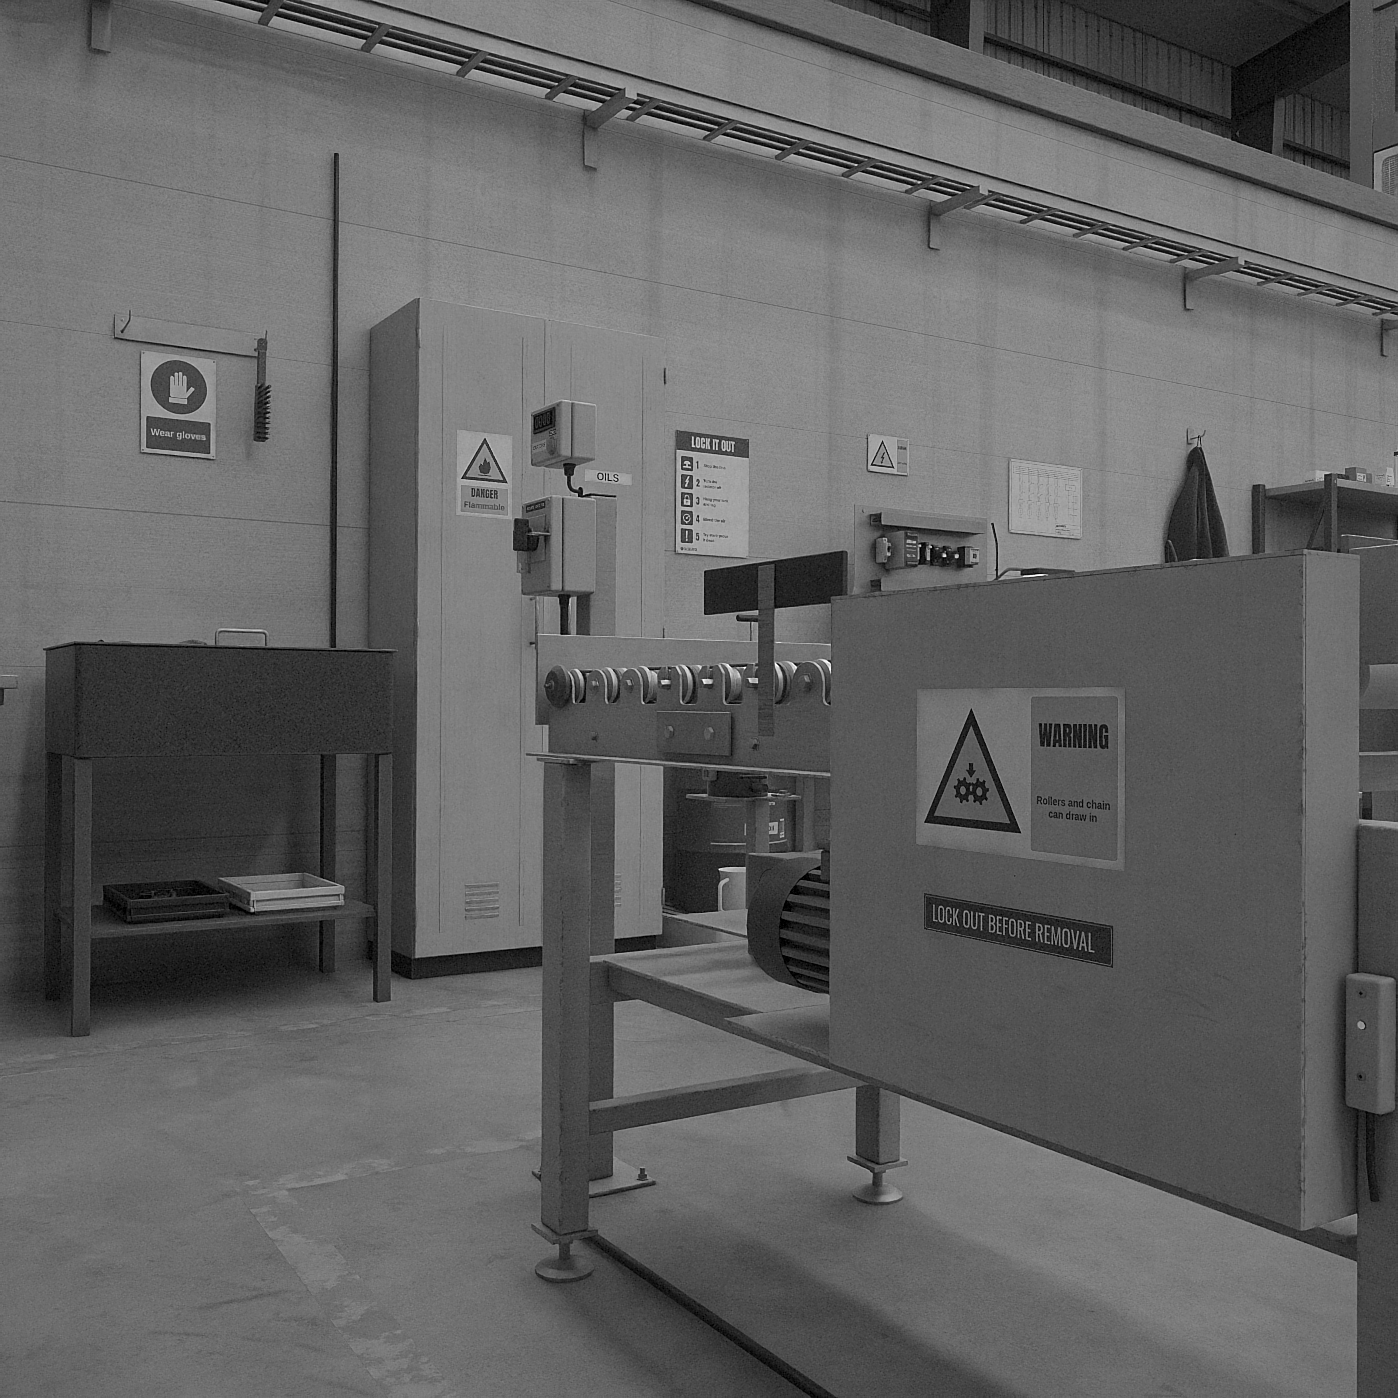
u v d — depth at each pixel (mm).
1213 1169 921
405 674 3926
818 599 1370
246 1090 2765
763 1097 2051
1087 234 5778
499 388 3990
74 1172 2279
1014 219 5554
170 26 3896
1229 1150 911
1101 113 5855
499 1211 2114
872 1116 2166
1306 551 871
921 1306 1788
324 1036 3218
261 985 3791
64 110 3750
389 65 4235
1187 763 941
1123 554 5982
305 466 4096
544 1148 1899
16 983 3684
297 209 4085
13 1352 1648
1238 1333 1715
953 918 1131
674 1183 2242
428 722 3874
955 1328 1725
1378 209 6921
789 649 2226
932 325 5403
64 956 3746
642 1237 2014
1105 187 5926
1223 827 917
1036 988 1055
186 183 3918
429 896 3874
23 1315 1748
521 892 4023
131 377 3839
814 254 5098
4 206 3671
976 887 1110
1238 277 6303
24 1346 1664
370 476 4187
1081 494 5836
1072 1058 1025
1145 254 5969
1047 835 1046
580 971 1876
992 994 1094
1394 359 7062
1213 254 6305
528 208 4483
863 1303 1796
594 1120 1900
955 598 1133
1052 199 5387
